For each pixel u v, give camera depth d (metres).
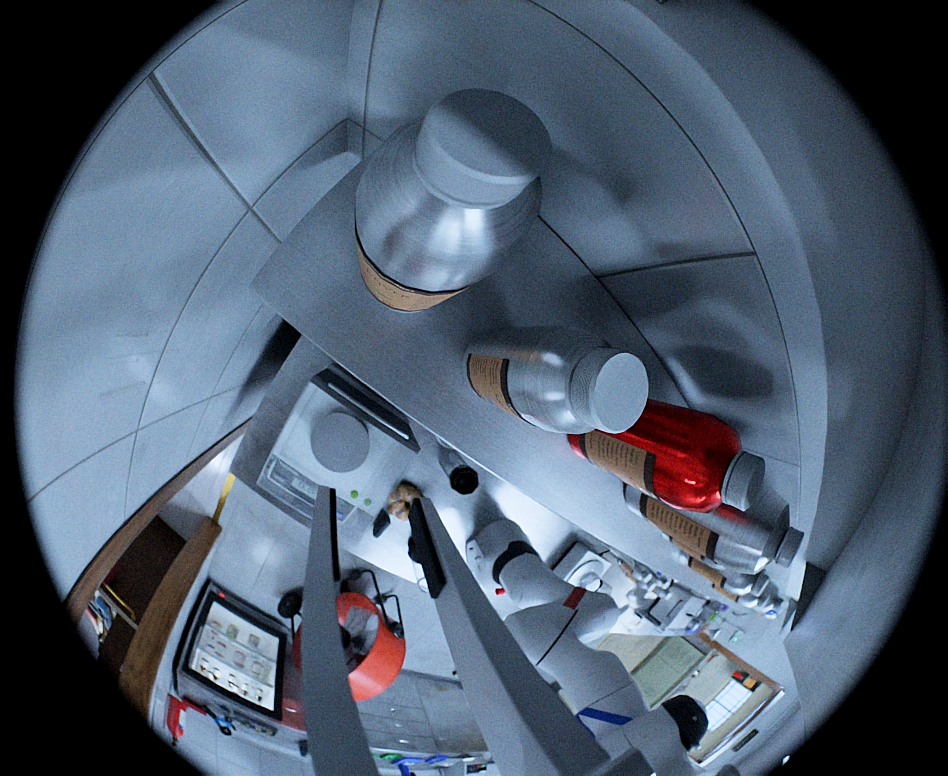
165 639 0.379
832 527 0.224
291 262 0.197
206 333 0.306
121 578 0.461
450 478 0.590
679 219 0.159
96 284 0.068
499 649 0.052
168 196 0.102
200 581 1.023
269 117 0.140
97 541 0.103
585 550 0.846
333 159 0.306
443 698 1.651
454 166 0.062
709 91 0.065
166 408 0.273
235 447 1.277
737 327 0.195
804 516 0.291
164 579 0.621
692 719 0.158
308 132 0.209
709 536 0.219
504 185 0.068
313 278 0.206
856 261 0.061
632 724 0.208
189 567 0.824
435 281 0.112
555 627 0.434
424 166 0.069
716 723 1.547
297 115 0.169
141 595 0.529
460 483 0.601
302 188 0.300
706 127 0.086
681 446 0.176
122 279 0.098
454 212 0.084
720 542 0.206
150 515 0.279
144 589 0.580
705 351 0.254
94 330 0.083
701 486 0.159
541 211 0.252
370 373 0.232
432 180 0.072
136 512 0.227
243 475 0.561
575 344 0.143
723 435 0.161
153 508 0.290
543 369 0.144
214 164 0.128
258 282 0.190
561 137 0.160
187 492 1.167
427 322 0.241
